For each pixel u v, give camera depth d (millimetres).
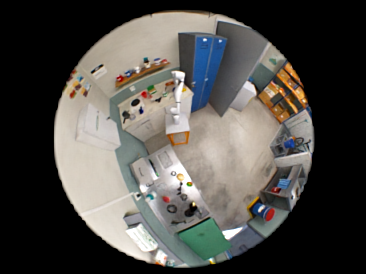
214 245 571
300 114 1374
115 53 549
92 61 429
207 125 2137
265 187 1532
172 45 828
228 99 1607
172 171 965
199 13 405
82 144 364
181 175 906
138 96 1355
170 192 884
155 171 911
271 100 2411
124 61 716
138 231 292
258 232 754
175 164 996
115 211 352
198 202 840
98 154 499
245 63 803
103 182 416
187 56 908
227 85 1410
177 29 605
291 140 1285
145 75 1103
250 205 1372
